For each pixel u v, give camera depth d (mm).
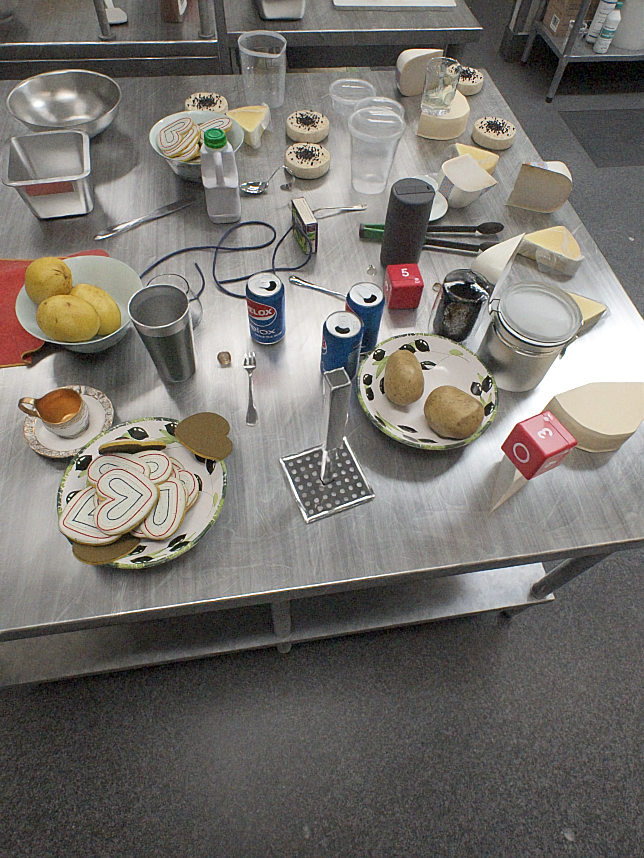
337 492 797
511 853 1260
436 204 1167
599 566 1648
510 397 910
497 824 1289
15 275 985
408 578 757
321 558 744
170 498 724
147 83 1405
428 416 820
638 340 995
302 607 1307
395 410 873
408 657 1481
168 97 1373
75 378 887
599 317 999
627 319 1023
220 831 1256
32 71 1461
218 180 1029
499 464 838
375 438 853
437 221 1155
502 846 1266
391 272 975
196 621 1278
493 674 1468
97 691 1399
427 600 1331
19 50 1416
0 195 1131
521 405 902
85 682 1409
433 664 1474
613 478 835
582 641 1526
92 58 1459
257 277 869
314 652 1476
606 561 1657
